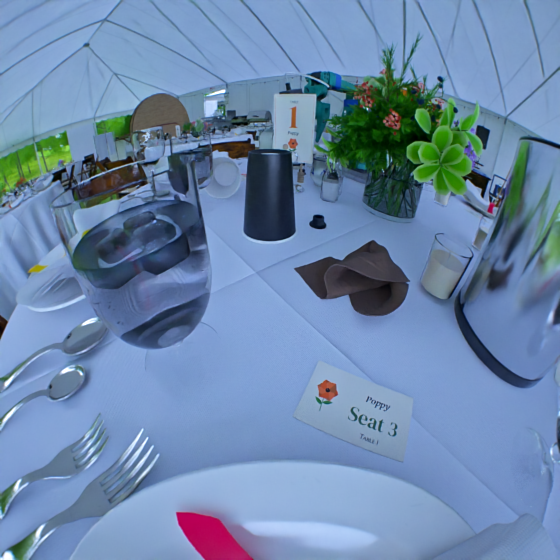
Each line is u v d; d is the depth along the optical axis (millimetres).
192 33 3303
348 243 316
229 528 72
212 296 224
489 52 1543
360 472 90
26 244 1002
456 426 116
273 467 94
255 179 267
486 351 149
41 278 160
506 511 54
